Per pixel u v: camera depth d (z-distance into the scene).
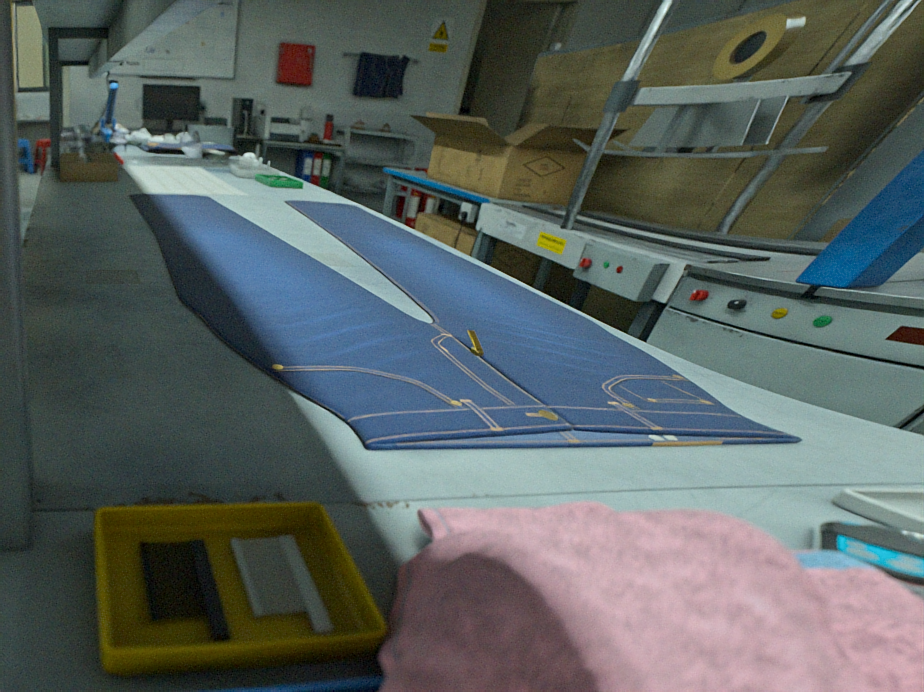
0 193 0.220
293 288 0.705
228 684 0.248
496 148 2.492
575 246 1.929
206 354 0.541
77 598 0.292
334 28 4.436
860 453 0.400
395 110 4.810
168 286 0.714
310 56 4.501
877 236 1.160
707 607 0.183
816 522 0.328
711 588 0.189
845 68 1.716
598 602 0.192
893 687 0.210
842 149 1.879
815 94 1.728
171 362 0.525
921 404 1.108
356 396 0.461
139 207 1.160
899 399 1.130
